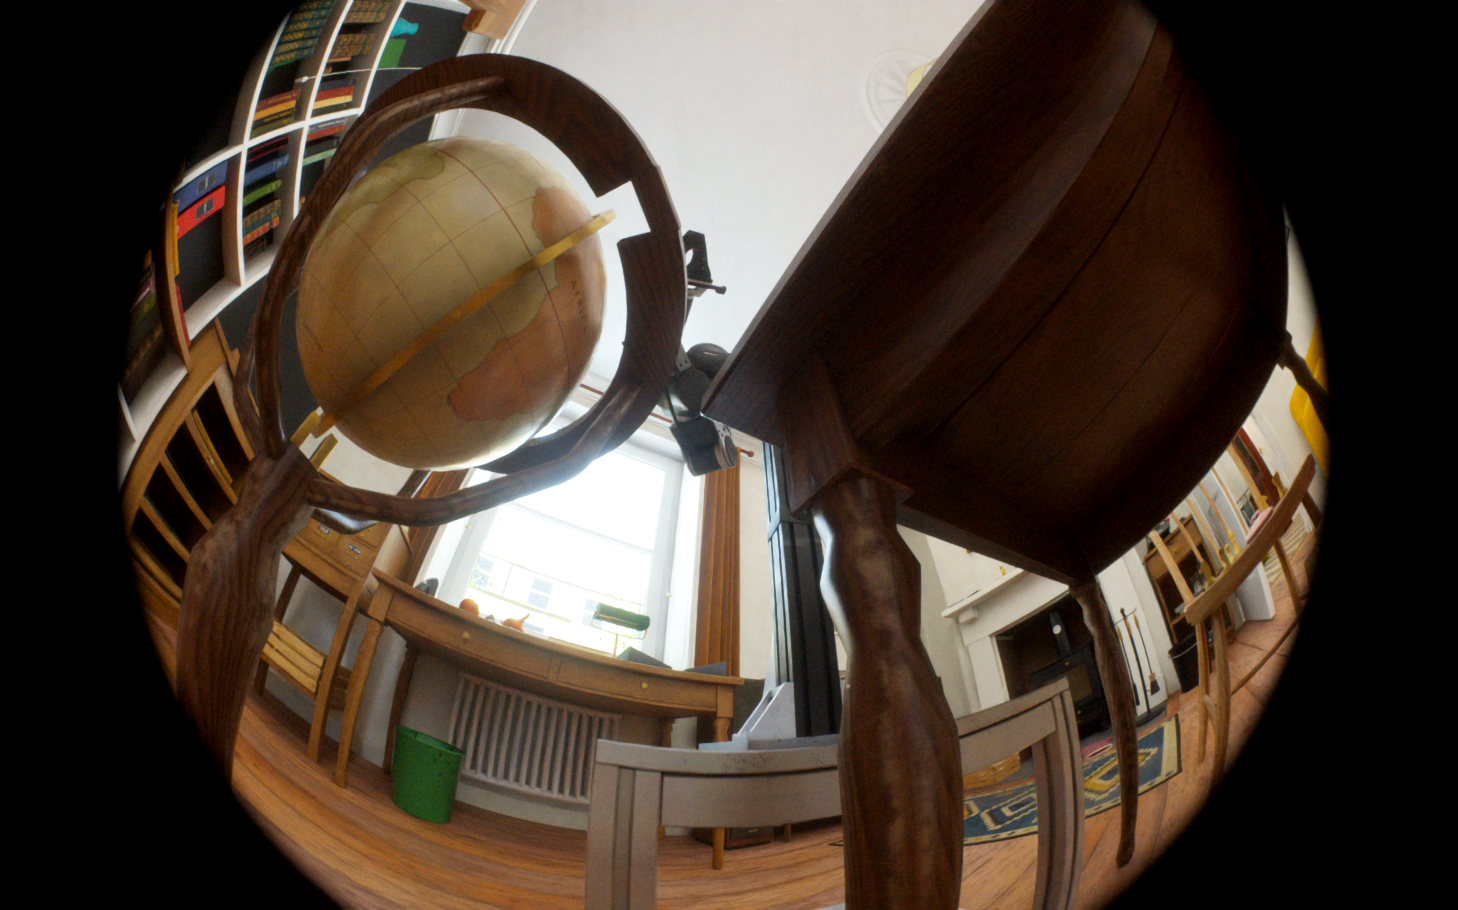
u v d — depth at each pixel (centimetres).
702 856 76.2
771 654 45.0
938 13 85.3
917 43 105.1
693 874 58.5
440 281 18.5
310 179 61.2
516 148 23.1
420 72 13.7
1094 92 6.1
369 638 64.7
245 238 34.5
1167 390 25.6
